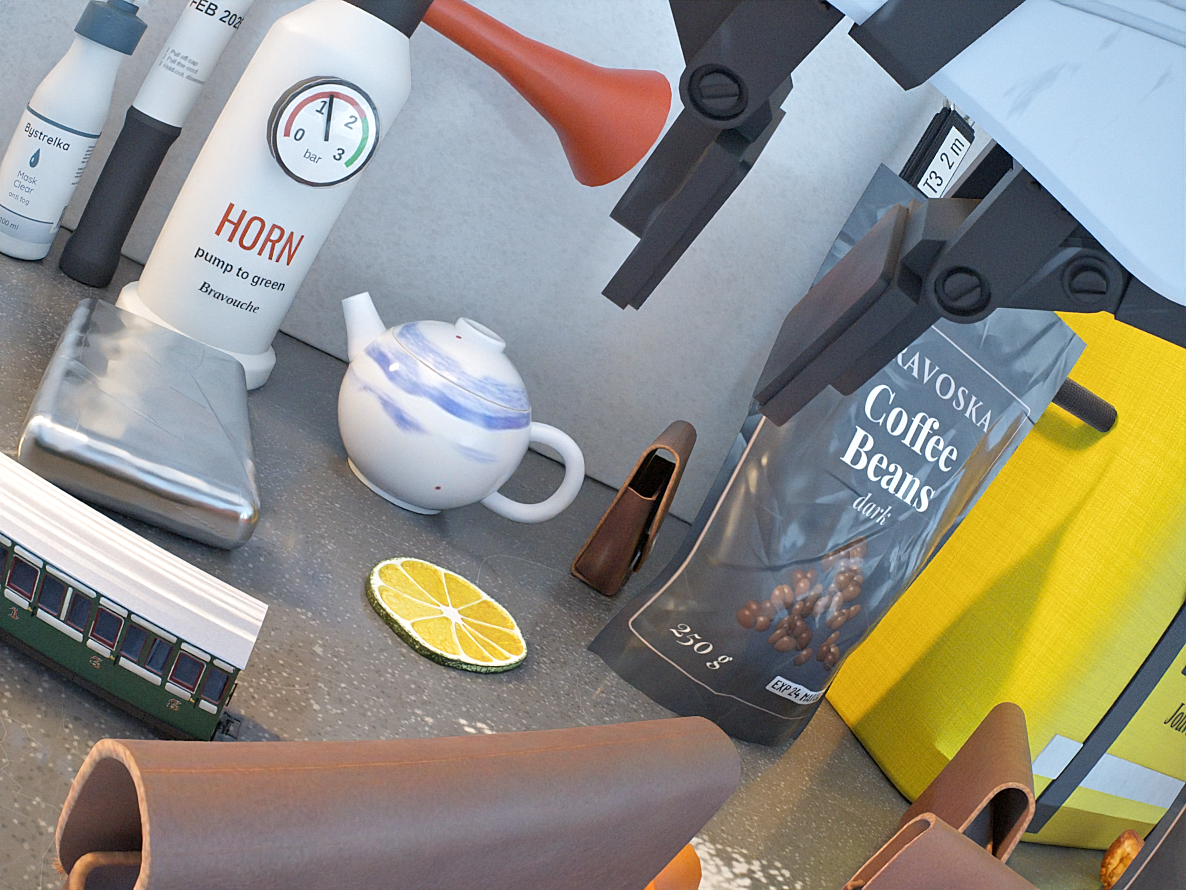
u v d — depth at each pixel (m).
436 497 0.347
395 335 0.346
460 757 0.101
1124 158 0.084
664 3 0.454
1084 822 0.406
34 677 0.154
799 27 0.106
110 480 0.216
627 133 0.394
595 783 0.116
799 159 0.521
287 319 0.469
